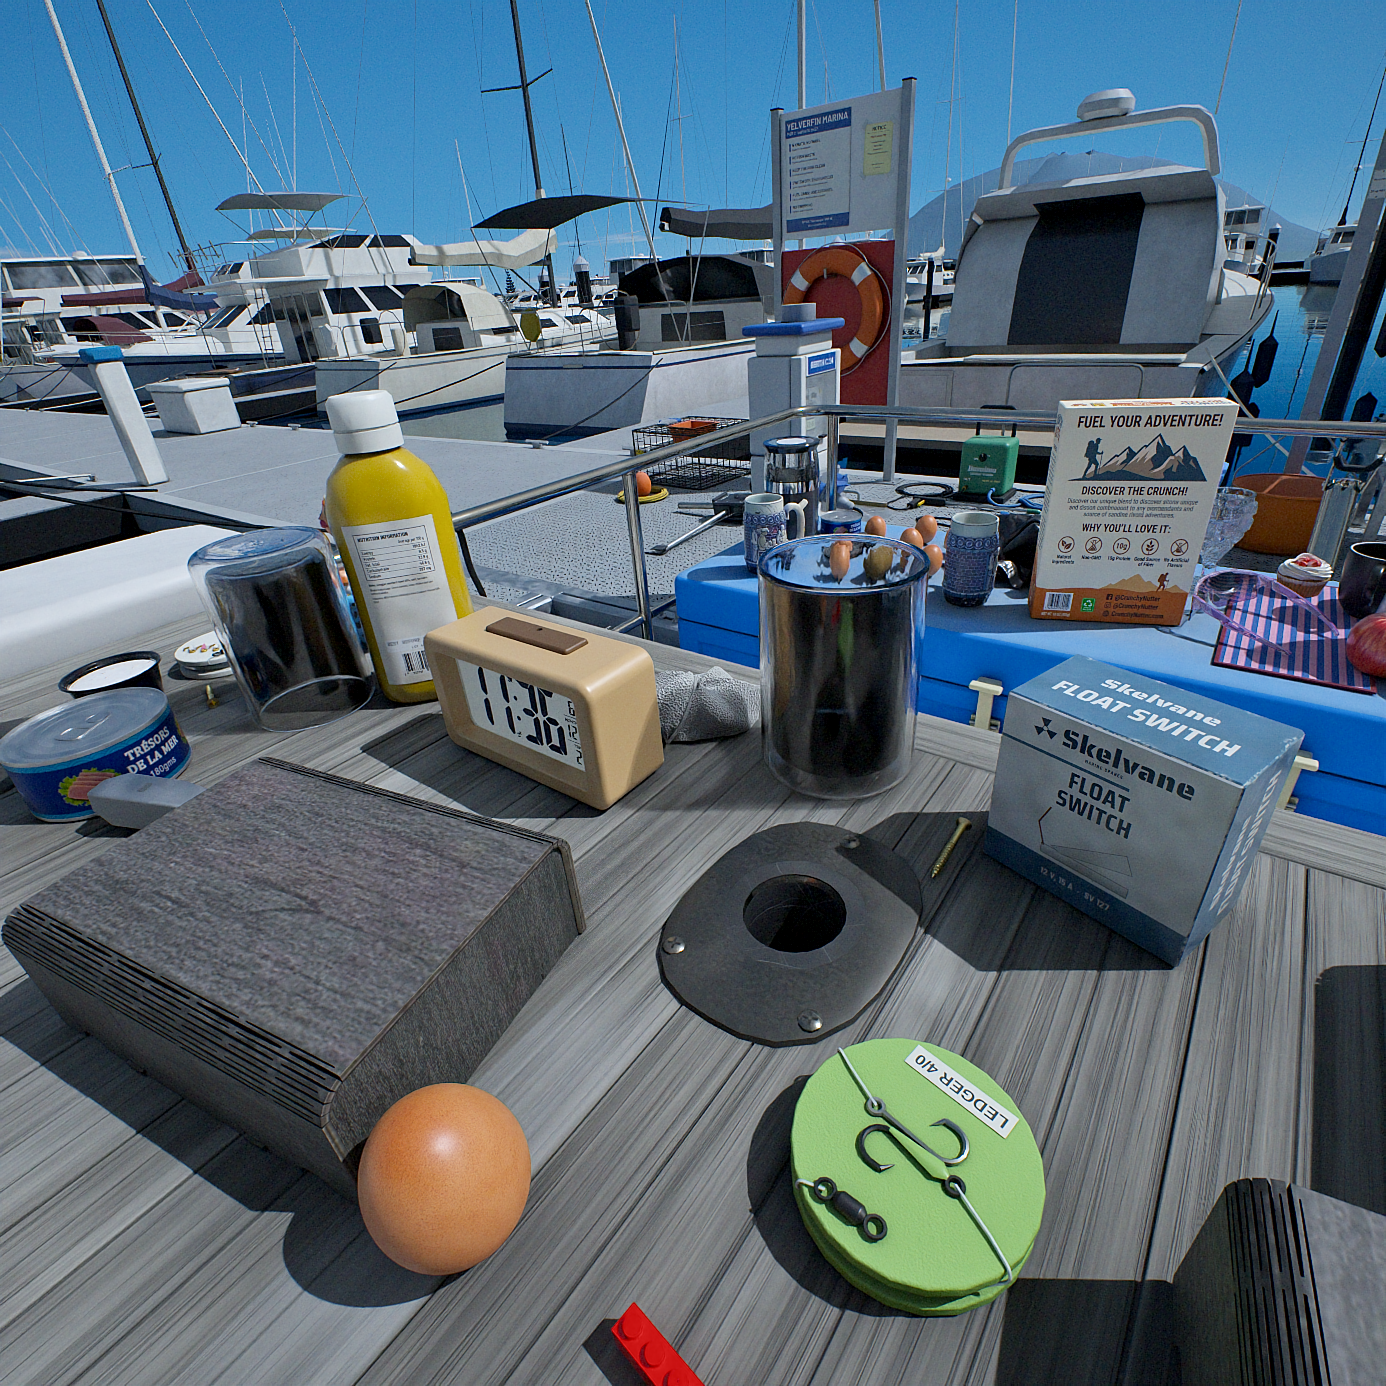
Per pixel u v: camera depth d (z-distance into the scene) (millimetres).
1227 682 901
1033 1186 193
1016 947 282
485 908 244
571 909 295
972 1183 195
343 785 314
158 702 436
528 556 3457
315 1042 202
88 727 414
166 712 430
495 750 412
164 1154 233
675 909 309
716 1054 251
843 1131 209
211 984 223
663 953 289
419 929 237
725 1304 189
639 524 1324
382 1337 187
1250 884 300
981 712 1089
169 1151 234
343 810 298
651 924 306
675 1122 232
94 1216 217
